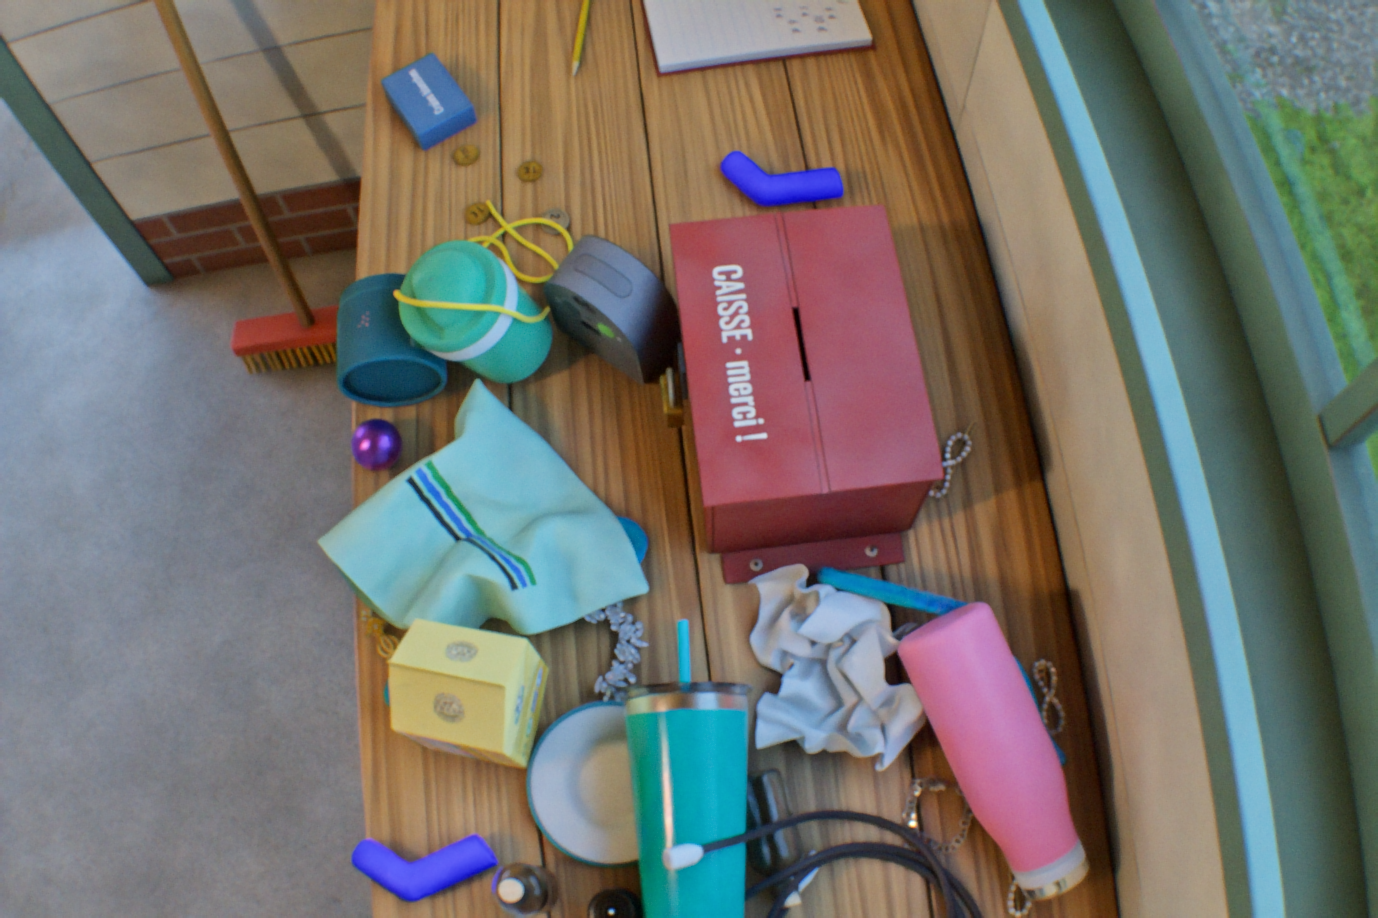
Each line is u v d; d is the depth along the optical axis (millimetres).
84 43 1411
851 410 787
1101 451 766
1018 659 841
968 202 999
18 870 1604
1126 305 663
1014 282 922
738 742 746
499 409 889
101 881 1604
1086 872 730
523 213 1004
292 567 1816
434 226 1002
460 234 998
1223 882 562
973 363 937
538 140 1035
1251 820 540
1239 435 627
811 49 1063
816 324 813
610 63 1070
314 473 1879
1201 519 608
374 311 866
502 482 875
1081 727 818
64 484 1883
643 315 858
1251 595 589
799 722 811
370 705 839
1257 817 540
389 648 851
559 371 943
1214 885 598
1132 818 741
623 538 866
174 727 1711
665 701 737
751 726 829
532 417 928
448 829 802
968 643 731
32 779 1670
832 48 1066
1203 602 590
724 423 785
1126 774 752
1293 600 587
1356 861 525
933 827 794
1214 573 595
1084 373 783
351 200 1908
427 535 854
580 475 907
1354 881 520
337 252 2048
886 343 806
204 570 1816
